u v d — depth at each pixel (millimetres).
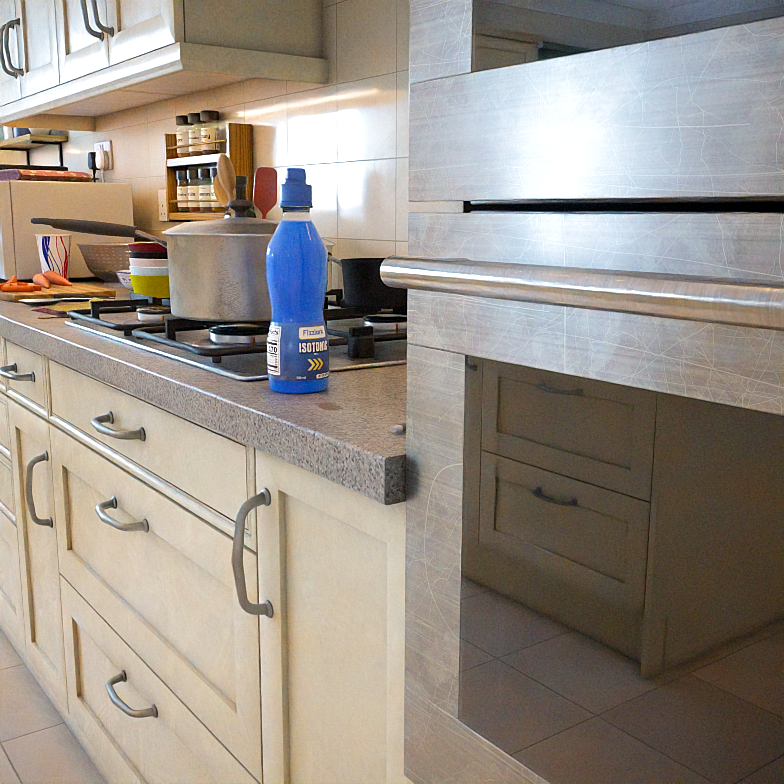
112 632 1477
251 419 904
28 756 1885
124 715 1499
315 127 1890
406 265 604
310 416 869
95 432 1442
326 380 992
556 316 580
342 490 854
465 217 641
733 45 462
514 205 736
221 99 2217
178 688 1261
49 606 1821
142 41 1776
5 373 1719
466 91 626
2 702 2092
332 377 1077
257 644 1040
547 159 572
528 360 605
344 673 904
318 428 821
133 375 1160
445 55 639
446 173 652
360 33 1727
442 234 663
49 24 2225
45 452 1679
